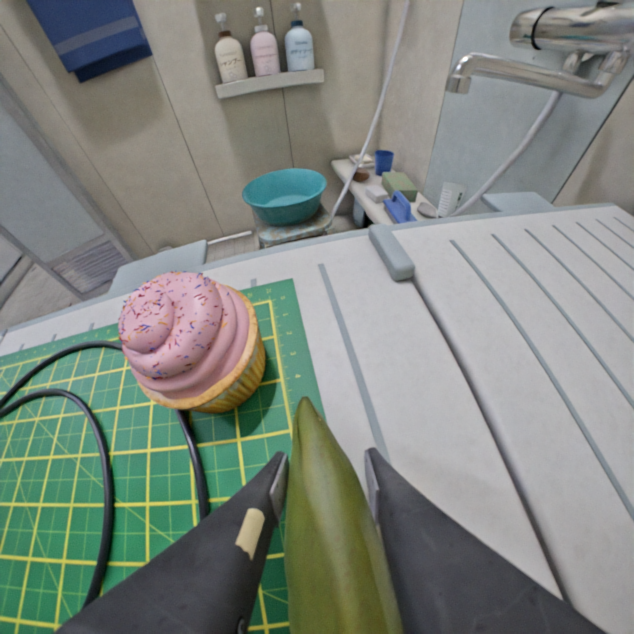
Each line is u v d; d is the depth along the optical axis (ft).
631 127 0.548
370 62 2.024
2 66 1.129
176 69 1.713
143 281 0.565
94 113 1.750
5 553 0.194
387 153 2.472
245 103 2.178
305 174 2.507
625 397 0.275
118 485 0.272
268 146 2.665
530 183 1.103
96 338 0.446
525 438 0.278
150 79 1.706
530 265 0.484
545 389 0.315
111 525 0.233
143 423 0.333
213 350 0.256
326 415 0.341
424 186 2.244
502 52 0.913
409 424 0.320
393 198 1.987
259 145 2.627
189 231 3.371
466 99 1.308
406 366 0.375
